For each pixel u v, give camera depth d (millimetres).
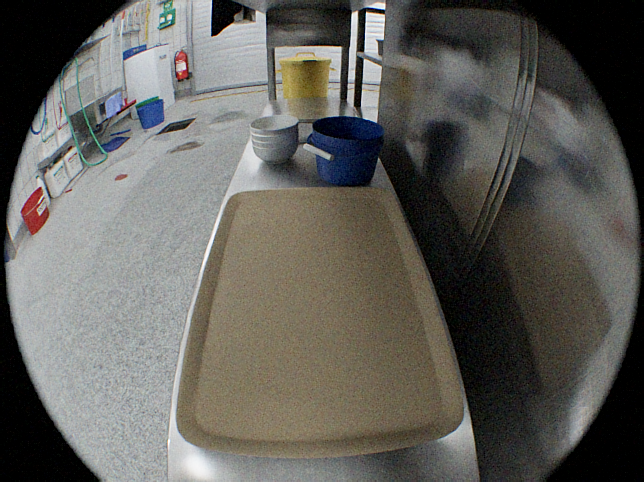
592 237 152
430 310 398
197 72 2519
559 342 192
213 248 480
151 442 410
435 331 373
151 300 698
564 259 197
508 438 235
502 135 285
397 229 539
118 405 455
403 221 542
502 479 201
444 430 263
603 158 117
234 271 463
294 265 475
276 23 783
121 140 1791
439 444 268
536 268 246
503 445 239
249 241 516
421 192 601
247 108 2006
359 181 666
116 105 1449
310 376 338
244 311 407
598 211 140
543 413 185
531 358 237
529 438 191
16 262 740
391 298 429
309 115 1086
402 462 256
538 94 189
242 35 2273
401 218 549
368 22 2237
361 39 1086
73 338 555
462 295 430
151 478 336
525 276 267
